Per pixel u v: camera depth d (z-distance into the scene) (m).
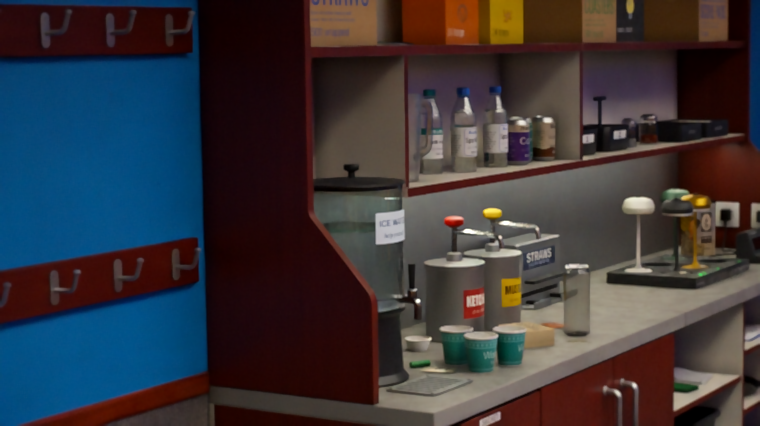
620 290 4.710
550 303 4.459
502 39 4.139
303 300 3.316
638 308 4.390
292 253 3.319
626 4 4.780
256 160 3.344
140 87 3.244
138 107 3.242
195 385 3.427
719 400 4.842
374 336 3.241
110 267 3.161
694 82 5.632
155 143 3.291
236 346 3.419
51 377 3.061
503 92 4.528
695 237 4.932
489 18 4.082
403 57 3.610
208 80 3.390
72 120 3.080
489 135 4.196
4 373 2.954
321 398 3.317
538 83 4.468
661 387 4.200
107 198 3.174
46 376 3.049
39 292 2.995
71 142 3.080
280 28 3.280
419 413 3.194
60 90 3.048
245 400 3.421
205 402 3.470
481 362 3.540
